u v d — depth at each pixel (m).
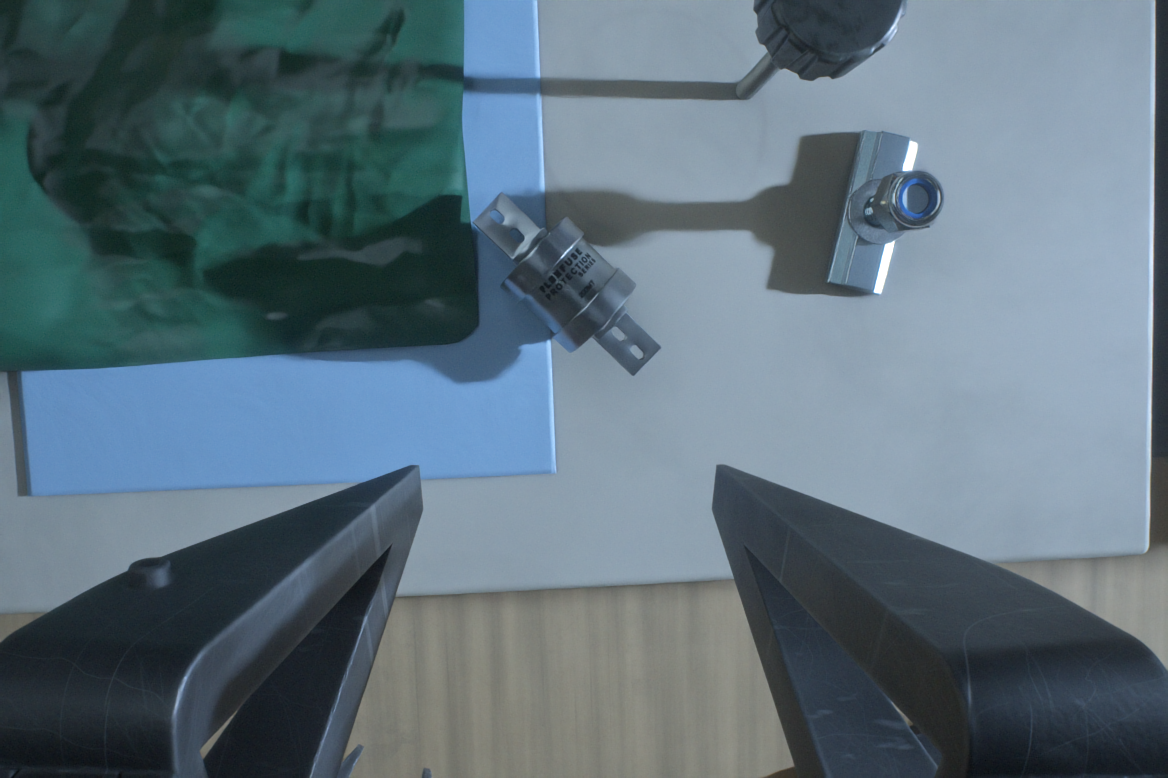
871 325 0.256
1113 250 0.258
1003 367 0.259
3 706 0.069
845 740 0.102
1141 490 0.264
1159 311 0.457
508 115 0.246
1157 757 0.067
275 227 0.238
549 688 0.388
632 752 0.392
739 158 0.251
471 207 0.248
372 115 0.228
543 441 0.254
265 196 0.233
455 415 0.252
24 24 0.236
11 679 0.069
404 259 0.241
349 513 0.114
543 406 0.253
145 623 0.077
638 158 0.250
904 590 0.084
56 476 0.249
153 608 0.080
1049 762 0.067
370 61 0.233
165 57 0.233
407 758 0.387
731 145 0.251
